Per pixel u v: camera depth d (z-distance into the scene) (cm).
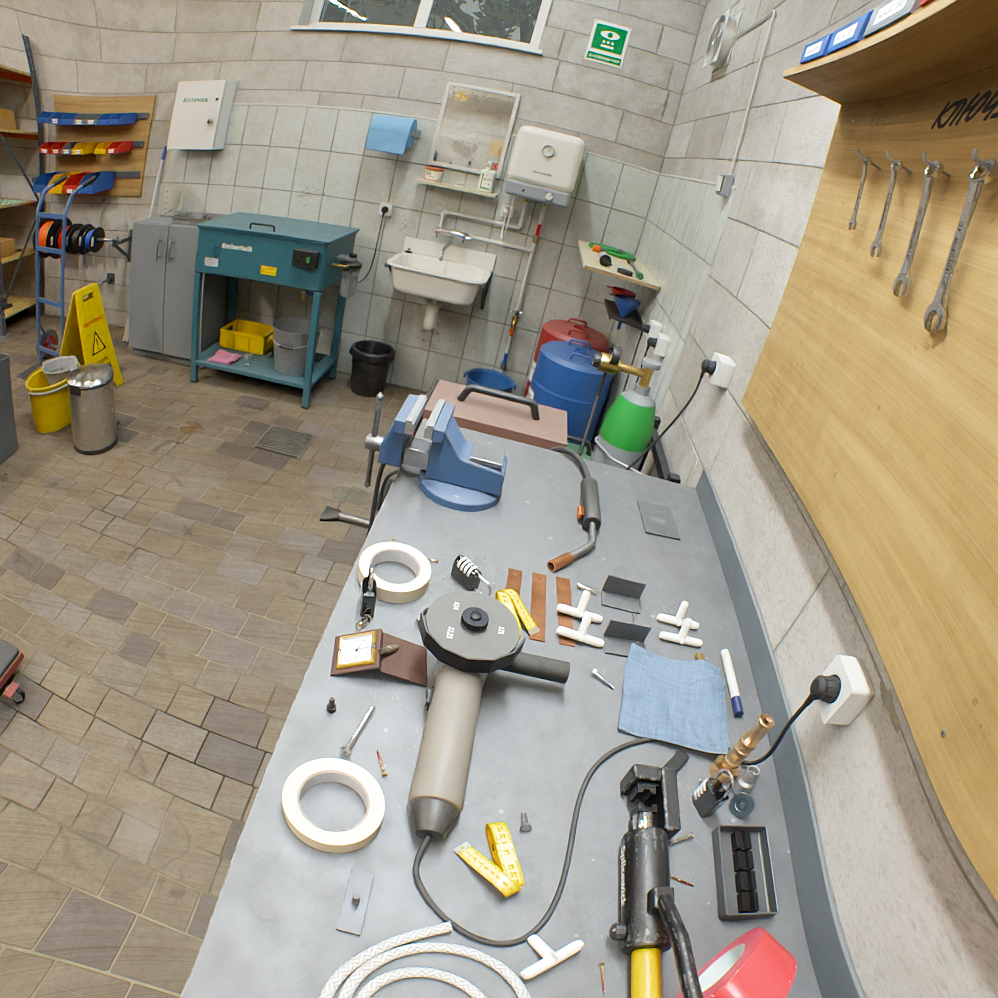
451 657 72.4
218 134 281.7
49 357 305.9
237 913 45.0
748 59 154.1
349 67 268.0
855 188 80.6
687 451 160.7
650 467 194.3
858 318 78.5
